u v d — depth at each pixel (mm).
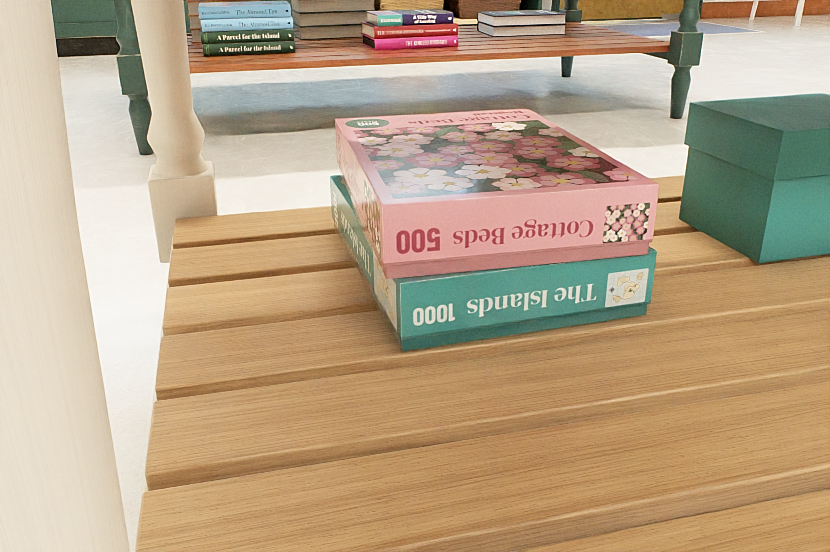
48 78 122
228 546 350
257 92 2622
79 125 2170
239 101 2476
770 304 576
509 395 464
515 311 525
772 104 695
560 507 372
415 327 508
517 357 506
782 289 600
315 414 447
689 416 442
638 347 517
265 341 529
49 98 123
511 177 527
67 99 2534
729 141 661
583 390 468
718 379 479
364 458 409
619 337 549
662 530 357
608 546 348
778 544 348
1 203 117
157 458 410
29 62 117
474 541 358
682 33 2063
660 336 531
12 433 129
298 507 374
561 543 350
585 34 2392
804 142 608
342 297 594
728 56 3317
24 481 133
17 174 118
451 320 514
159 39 712
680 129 2059
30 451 132
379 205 484
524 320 530
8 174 117
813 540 350
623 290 544
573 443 419
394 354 511
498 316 523
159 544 352
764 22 4630
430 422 439
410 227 484
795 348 514
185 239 713
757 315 573
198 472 407
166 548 349
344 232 675
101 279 1173
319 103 2434
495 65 3138
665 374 485
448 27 2115
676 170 1696
